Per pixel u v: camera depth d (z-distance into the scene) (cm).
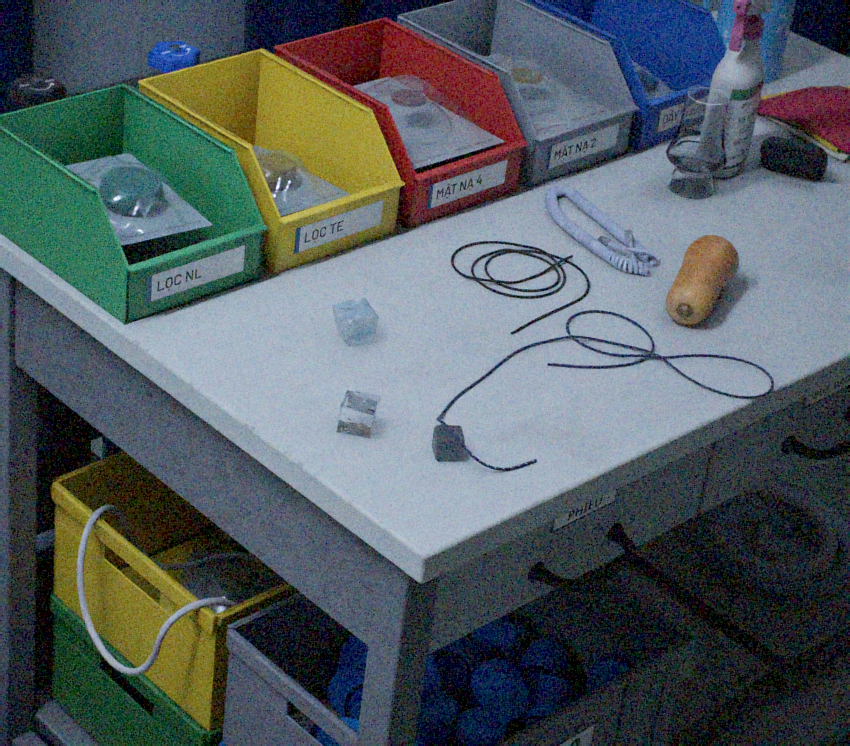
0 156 208.7
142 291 200.1
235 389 192.8
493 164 228.8
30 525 234.7
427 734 225.4
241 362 197.0
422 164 224.0
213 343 199.4
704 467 206.3
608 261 221.0
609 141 241.9
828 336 213.2
